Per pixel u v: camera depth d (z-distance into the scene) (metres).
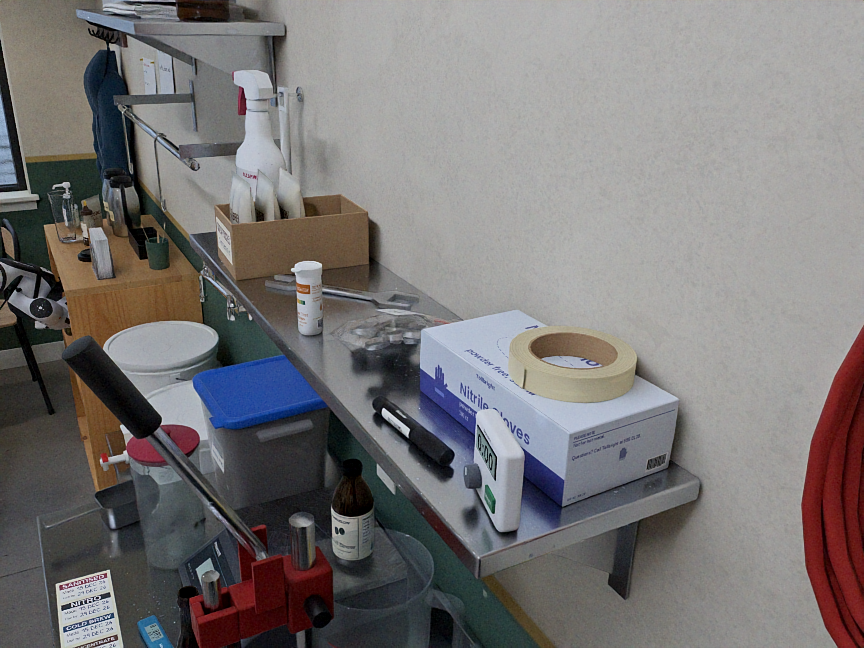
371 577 1.214
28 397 3.697
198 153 1.478
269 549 1.269
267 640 1.161
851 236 0.542
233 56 1.506
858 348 0.454
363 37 1.171
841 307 0.558
